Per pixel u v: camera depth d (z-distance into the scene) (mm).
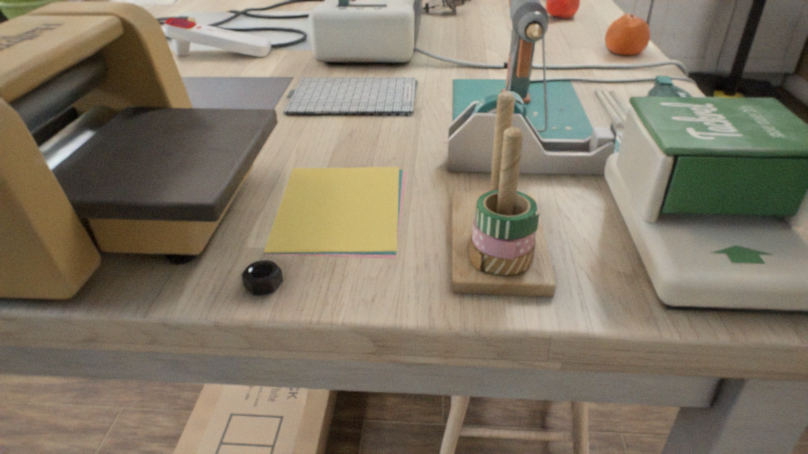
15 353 484
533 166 523
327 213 475
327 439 1323
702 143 372
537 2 567
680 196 387
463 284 385
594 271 409
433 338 367
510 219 364
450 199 494
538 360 372
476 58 808
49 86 430
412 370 460
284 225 461
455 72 761
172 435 1346
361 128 618
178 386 1468
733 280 355
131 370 485
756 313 370
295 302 386
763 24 2897
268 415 1249
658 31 2946
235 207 488
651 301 381
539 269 393
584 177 522
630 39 781
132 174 412
